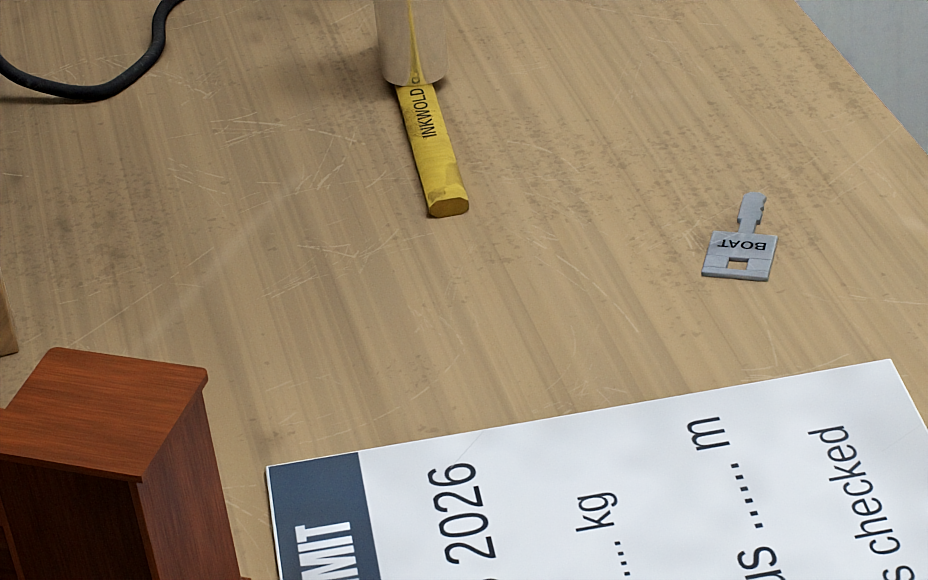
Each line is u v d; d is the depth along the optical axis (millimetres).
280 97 859
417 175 801
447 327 721
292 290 747
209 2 933
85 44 913
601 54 864
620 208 771
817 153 789
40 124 860
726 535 620
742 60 850
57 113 866
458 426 678
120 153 835
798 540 615
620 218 765
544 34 882
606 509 634
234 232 781
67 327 742
